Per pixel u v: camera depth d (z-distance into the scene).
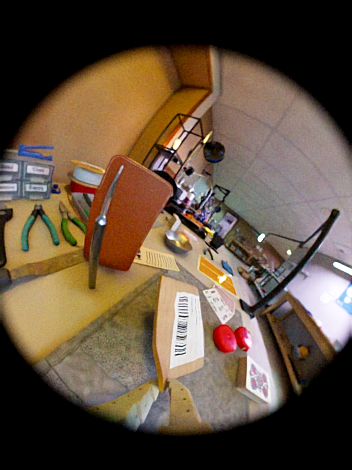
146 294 0.138
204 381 0.060
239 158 1.523
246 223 6.065
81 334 0.052
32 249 0.063
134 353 0.066
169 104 0.566
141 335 0.086
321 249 1.285
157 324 0.065
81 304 0.075
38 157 0.075
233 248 6.268
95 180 0.231
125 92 0.307
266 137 0.728
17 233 0.051
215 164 2.400
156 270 0.200
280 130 0.511
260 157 1.117
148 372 0.055
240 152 1.347
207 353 0.097
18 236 0.051
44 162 0.084
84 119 0.293
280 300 1.435
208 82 0.345
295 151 0.575
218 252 0.653
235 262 4.624
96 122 0.369
